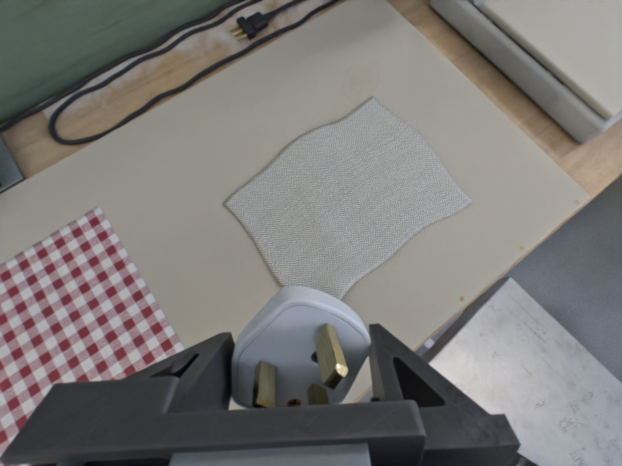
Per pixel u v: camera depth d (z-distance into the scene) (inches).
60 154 18.79
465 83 20.44
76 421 2.71
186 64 20.80
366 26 21.60
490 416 3.47
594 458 16.24
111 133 18.90
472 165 18.78
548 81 18.77
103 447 2.52
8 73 17.68
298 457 2.46
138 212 17.54
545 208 18.10
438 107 19.88
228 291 16.44
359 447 2.49
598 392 17.12
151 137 18.88
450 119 19.65
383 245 17.17
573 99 18.32
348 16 21.82
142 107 19.50
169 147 18.71
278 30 21.41
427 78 20.49
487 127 19.54
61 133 19.18
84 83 20.02
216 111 19.47
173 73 20.58
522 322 18.07
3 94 18.34
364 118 19.38
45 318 15.87
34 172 18.43
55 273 16.51
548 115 20.25
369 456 2.63
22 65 17.79
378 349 4.36
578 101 18.25
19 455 2.50
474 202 18.12
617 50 18.73
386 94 20.08
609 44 18.85
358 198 18.00
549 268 52.52
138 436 2.57
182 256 16.90
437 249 17.29
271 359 4.43
